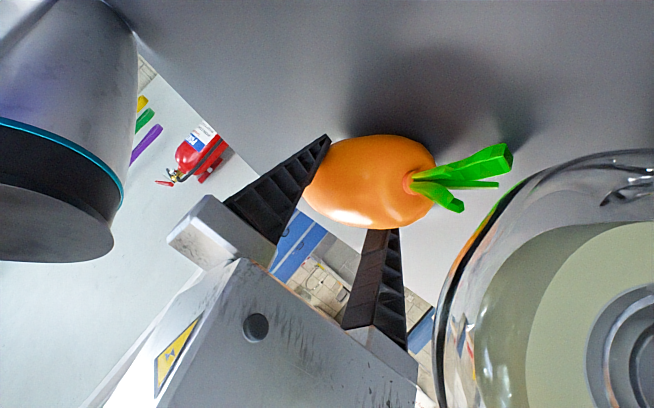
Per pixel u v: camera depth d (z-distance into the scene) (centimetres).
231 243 9.8
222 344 7.2
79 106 26.3
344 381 8.8
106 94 29.1
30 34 26.4
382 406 9.3
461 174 10.9
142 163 186.6
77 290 151.7
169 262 128.9
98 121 27.6
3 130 22.2
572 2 6.0
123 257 146.5
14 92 23.6
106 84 29.4
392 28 9.5
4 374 142.8
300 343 8.5
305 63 15.0
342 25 11.0
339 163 13.9
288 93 19.5
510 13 6.7
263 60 18.1
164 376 6.8
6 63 24.4
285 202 12.4
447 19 8.0
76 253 31.0
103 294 139.6
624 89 6.6
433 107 11.2
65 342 135.3
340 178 13.7
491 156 10.0
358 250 56.1
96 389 112.4
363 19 10.1
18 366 141.6
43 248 29.6
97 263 155.0
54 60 26.3
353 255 417.6
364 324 12.7
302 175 13.8
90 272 154.1
